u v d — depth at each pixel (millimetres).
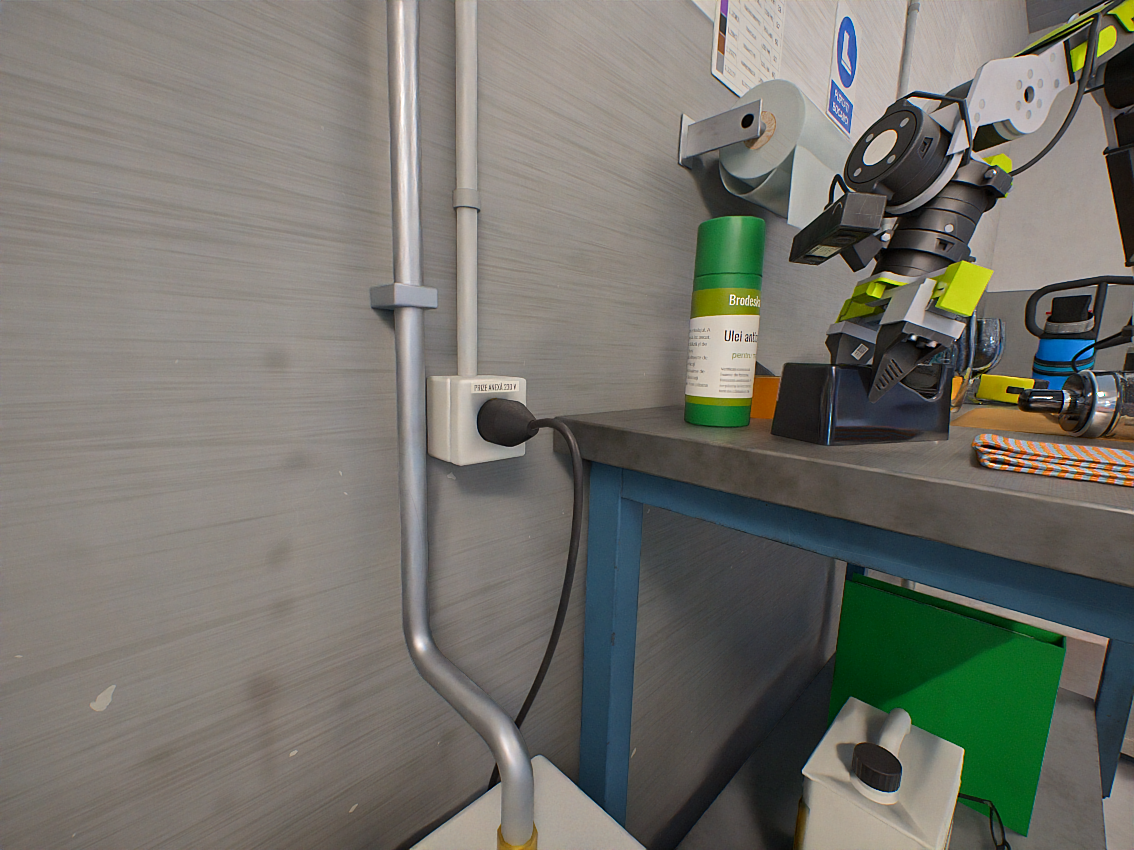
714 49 654
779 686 1203
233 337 323
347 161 357
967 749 788
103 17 263
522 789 315
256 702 363
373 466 402
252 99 313
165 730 326
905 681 842
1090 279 1633
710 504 435
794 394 417
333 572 390
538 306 503
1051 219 2732
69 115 259
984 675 764
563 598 372
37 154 253
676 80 611
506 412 384
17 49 244
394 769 455
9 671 271
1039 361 891
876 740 612
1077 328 845
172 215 293
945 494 289
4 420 257
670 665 801
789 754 891
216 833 356
